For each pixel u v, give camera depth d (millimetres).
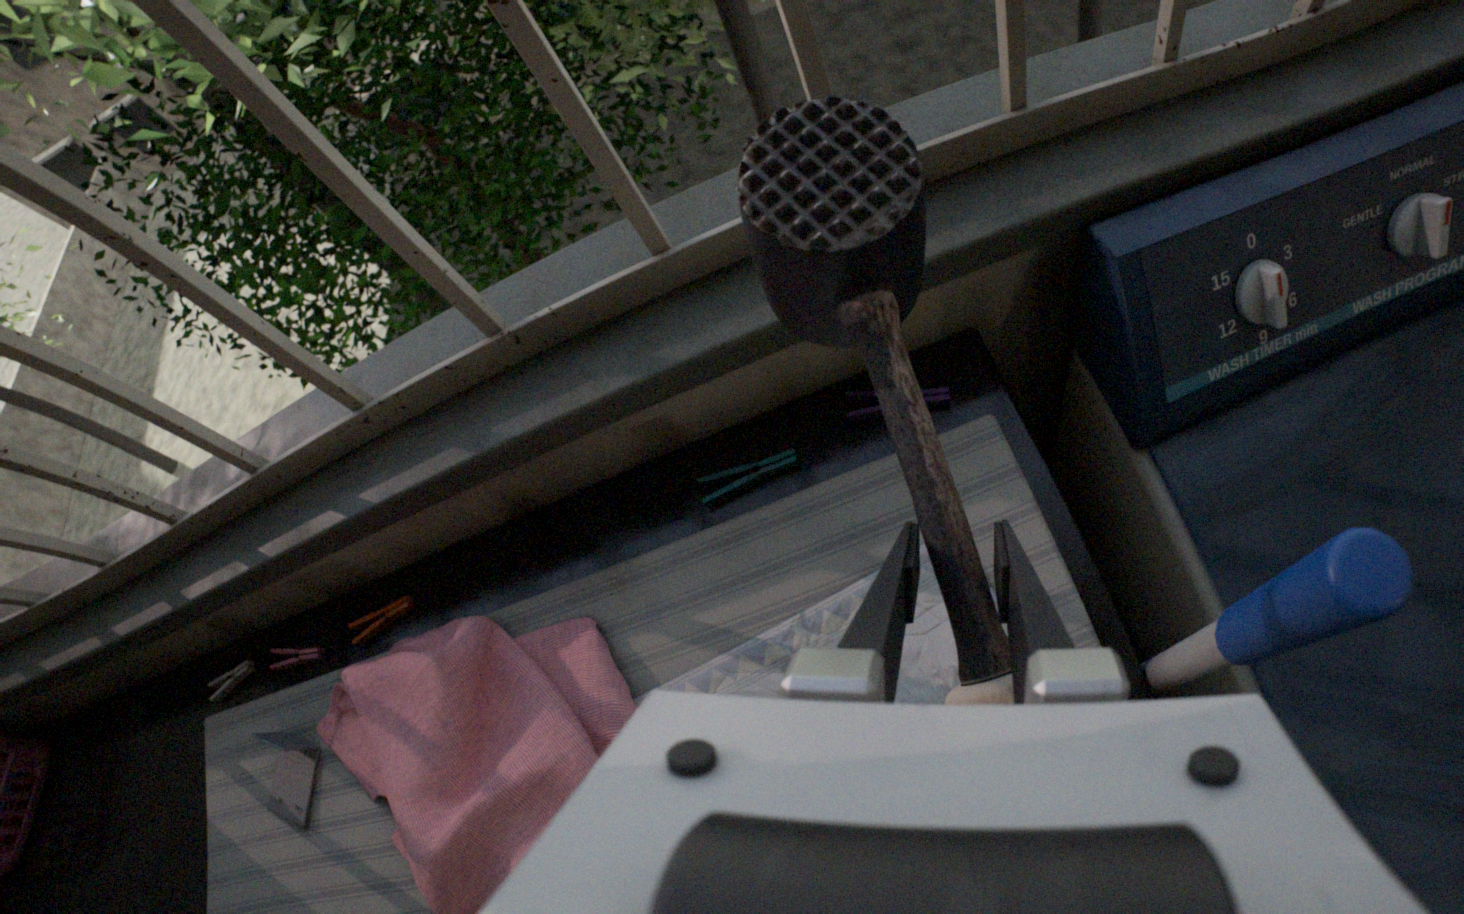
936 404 474
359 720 493
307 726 510
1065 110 392
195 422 413
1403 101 372
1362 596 143
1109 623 394
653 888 62
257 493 481
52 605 514
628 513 513
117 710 606
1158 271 389
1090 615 399
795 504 467
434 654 429
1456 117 352
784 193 180
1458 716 601
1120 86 382
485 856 397
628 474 525
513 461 456
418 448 458
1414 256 381
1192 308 400
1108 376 465
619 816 74
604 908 60
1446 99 358
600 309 440
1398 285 397
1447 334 479
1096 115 401
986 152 411
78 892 530
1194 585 435
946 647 405
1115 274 391
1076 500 665
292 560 476
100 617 517
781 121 186
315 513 469
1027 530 418
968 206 409
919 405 187
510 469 482
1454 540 637
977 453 445
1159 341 409
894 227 174
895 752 82
